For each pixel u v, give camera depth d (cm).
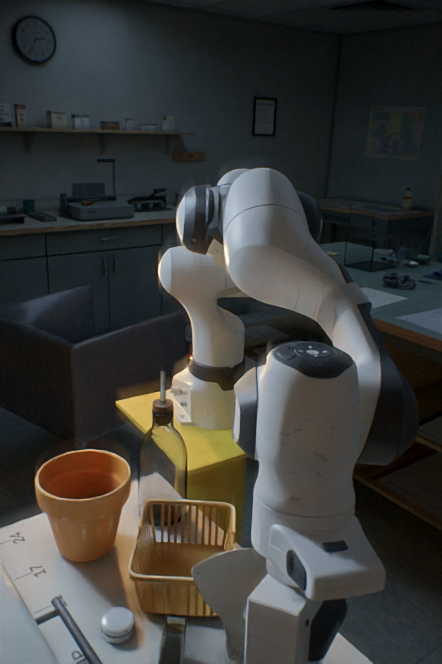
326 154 610.5
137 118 474.6
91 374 239.1
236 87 522.0
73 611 80.9
